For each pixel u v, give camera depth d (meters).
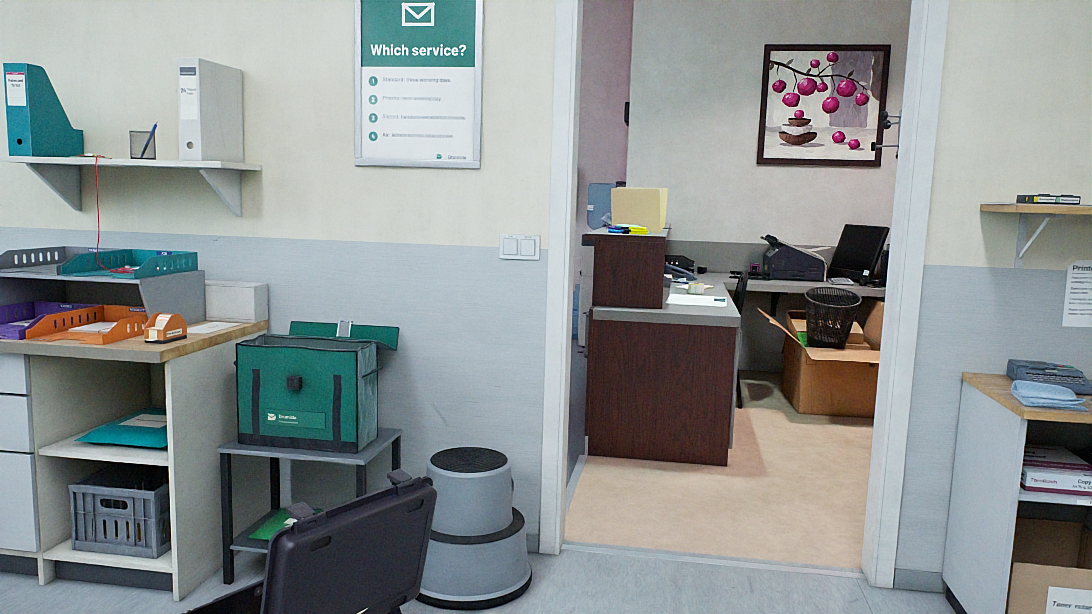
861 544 3.080
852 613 2.558
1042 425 2.572
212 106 2.702
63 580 2.615
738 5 5.855
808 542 3.083
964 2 2.469
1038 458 2.338
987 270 2.561
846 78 5.790
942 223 2.563
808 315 4.909
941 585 2.705
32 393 2.491
